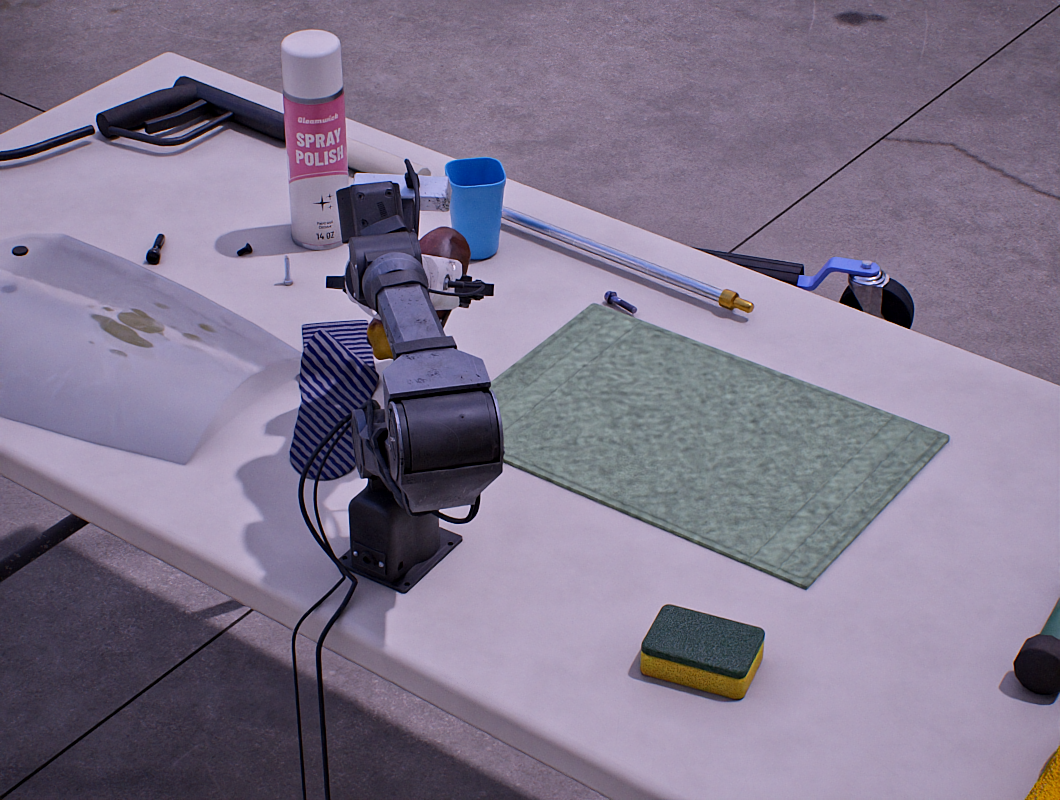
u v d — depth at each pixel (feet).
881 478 7.222
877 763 6.183
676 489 7.174
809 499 7.132
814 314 8.039
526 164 13.966
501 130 14.327
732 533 6.990
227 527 7.036
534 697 6.400
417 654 6.551
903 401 7.598
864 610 6.711
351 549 6.817
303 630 6.788
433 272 6.930
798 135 14.274
